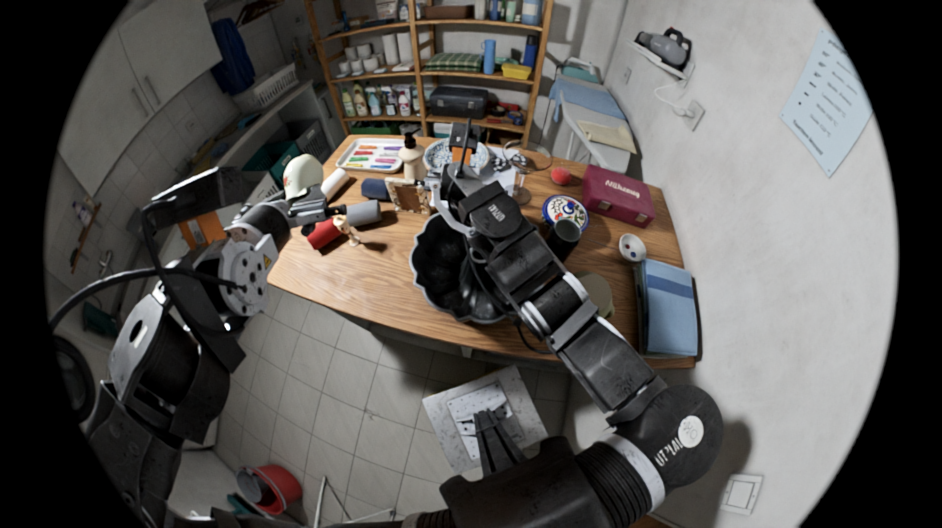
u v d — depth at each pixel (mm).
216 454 682
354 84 1552
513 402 751
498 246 279
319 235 518
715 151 409
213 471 504
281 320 1306
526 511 95
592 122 895
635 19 690
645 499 85
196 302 85
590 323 262
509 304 296
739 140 308
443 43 1304
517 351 448
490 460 280
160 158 594
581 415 922
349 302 489
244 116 1137
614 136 844
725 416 242
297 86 1275
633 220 588
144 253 526
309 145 1762
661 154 699
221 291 101
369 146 745
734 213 355
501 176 682
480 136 1723
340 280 514
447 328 470
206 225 96
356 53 1315
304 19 1026
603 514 78
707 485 173
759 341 228
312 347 1241
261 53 1071
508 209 288
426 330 467
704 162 463
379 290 506
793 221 171
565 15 950
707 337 393
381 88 1426
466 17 946
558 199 561
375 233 579
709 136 425
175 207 65
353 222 554
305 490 756
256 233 151
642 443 125
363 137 796
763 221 259
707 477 189
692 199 529
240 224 144
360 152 726
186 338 75
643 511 80
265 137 1560
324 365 1194
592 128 857
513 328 471
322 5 946
